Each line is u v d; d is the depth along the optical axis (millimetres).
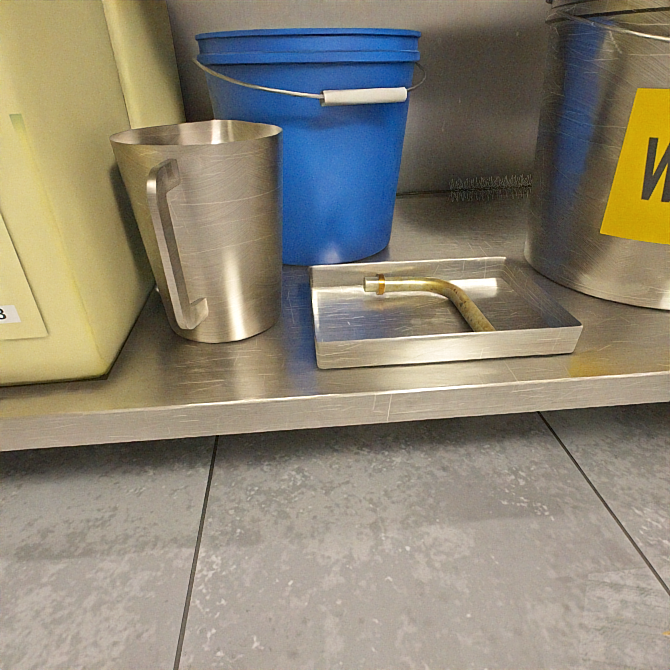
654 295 480
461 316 481
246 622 411
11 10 279
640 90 403
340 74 478
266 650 392
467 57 821
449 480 547
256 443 604
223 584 442
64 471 567
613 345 431
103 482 552
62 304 348
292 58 460
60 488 545
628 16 389
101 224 390
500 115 877
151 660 386
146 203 371
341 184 546
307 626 408
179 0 741
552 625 406
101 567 458
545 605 420
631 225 456
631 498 521
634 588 433
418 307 500
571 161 480
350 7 767
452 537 482
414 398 381
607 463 566
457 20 791
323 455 584
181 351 432
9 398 375
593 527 489
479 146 903
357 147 528
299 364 411
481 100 860
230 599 429
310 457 582
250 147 357
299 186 542
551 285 546
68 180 337
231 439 611
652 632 400
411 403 383
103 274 388
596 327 460
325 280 540
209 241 381
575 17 417
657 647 389
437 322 471
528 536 481
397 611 418
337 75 477
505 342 403
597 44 419
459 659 384
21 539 487
